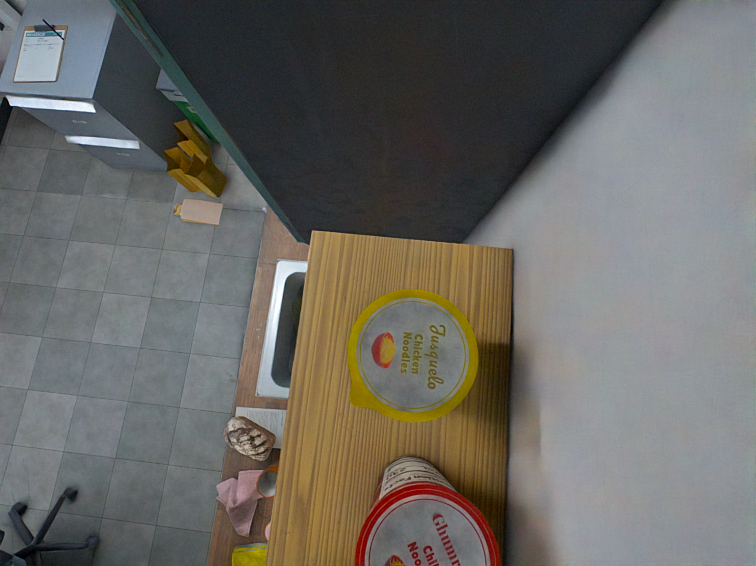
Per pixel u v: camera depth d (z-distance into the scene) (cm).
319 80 25.5
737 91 13.5
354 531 30.8
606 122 21.9
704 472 13.3
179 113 225.8
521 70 22.7
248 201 226.5
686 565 13.7
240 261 218.9
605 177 21.4
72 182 232.5
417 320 23.7
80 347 211.4
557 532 22.8
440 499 21.6
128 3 21.1
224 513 109.8
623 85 20.5
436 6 19.1
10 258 223.5
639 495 16.3
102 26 168.3
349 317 34.4
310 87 26.3
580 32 19.7
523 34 20.2
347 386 33.2
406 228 55.3
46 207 229.6
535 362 28.3
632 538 16.5
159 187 230.1
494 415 32.3
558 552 22.5
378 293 34.8
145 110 195.4
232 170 231.0
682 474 14.2
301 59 23.7
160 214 226.4
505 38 20.6
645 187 17.9
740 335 12.5
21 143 239.2
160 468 197.1
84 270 220.6
